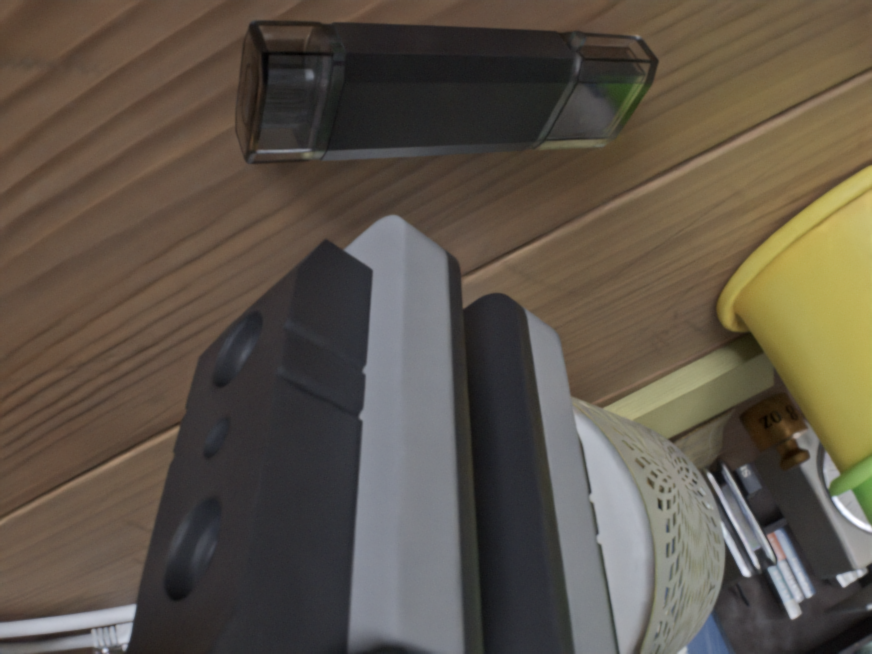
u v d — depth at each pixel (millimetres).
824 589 1703
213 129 102
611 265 191
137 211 110
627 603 179
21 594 249
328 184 121
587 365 254
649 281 209
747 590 1767
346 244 138
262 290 141
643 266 199
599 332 230
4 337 123
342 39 91
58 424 156
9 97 84
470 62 98
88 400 152
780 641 1695
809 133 168
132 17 82
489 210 146
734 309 246
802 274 207
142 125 97
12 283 113
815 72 145
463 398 52
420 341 52
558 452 58
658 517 178
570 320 213
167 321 138
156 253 120
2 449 156
